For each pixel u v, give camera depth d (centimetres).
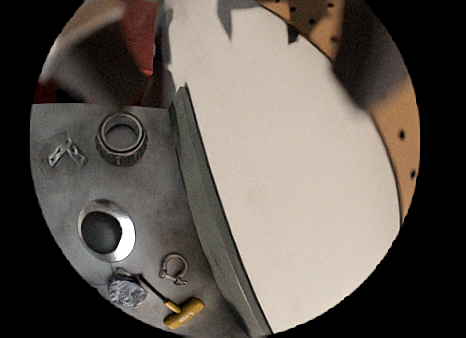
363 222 6.4
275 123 13.2
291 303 9.0
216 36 20.4
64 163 12.5
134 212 17.0
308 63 10.3
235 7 16.9
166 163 24.2
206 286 16.1
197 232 20.8
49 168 10.1
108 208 14.0
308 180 10.6
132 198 17.9
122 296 7.0
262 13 13.3
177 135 25.7
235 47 17.1
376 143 6.4
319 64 9.5
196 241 20.1
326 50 7.2
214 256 17.4
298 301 8.4
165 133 27.0
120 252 11.9
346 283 5.4
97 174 15.9
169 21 47.0
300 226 10.7
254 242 14.5
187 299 13.2
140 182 19.8
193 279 15.9
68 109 15.5
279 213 12.5
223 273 15.8
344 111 8.3
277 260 11.9
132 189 18.5
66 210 10.1
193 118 23.7
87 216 9.3
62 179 11.4
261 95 14.3
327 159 9.5
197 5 27.2
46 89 13.9
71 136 14.8
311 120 10.5
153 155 23.4
